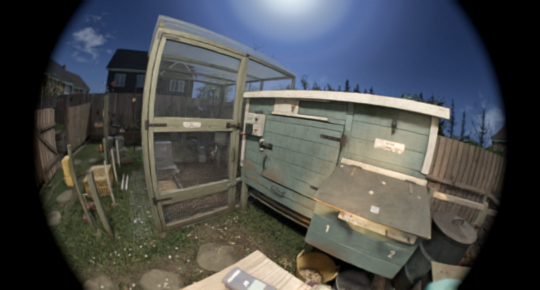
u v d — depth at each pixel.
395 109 0.713
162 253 0.912
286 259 1.150
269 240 1.401
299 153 1.197
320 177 1.080
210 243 1.199
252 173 1.619
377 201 0.584
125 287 0.397
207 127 1.361
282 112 1.293
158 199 1.087
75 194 0.868
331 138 1.008
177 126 1.140
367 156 0.858
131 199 1.451
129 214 1.104
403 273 0.512
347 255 0.596
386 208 0.530
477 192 0.522
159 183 1.840
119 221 0.997
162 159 2.528
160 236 1.074
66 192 0.746
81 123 2.206
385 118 0.764
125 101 4.118
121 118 4.017
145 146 0.955
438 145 1.033
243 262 0.346
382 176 0.741
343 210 0.597
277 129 1.336
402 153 0.698
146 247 0.893
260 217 1.780
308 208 1.179
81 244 0.415
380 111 0.782
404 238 0.400
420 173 0.612
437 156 1.037
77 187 0.560
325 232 0.692
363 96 0.801
